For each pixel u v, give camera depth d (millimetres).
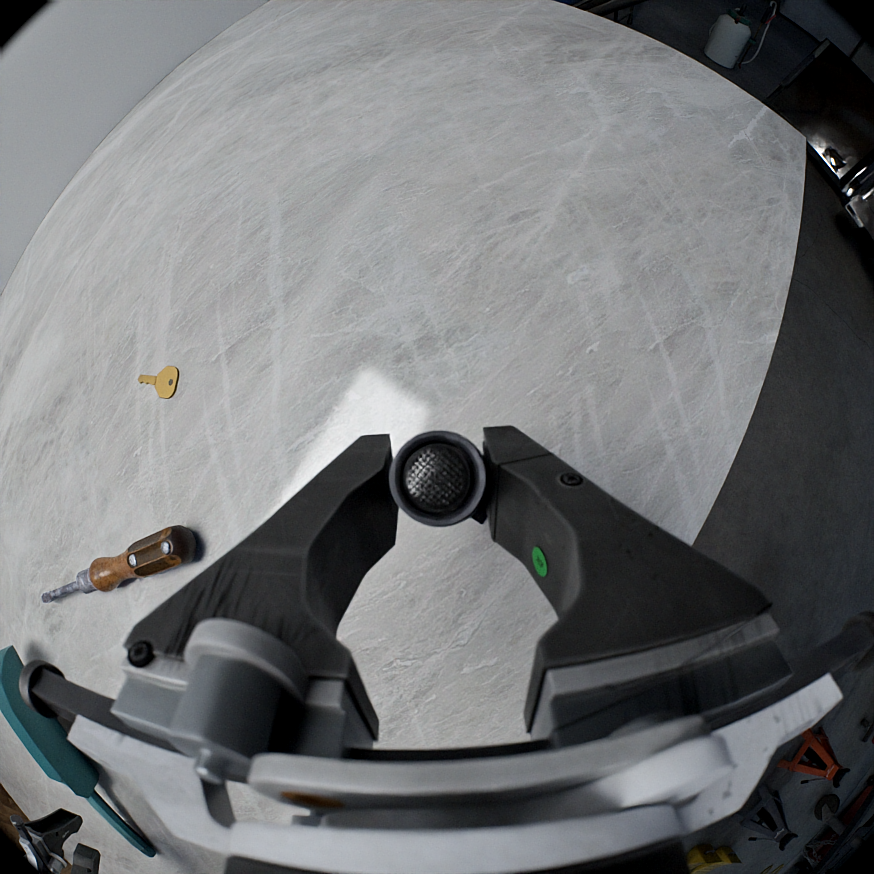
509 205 252
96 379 262
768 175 244
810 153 889
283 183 268
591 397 234
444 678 221
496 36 279
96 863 119
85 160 310
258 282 258
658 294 238
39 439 263
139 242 275
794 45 1103
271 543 76
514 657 220
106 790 220
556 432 233
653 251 241
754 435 897
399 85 274
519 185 253
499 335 242
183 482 246
